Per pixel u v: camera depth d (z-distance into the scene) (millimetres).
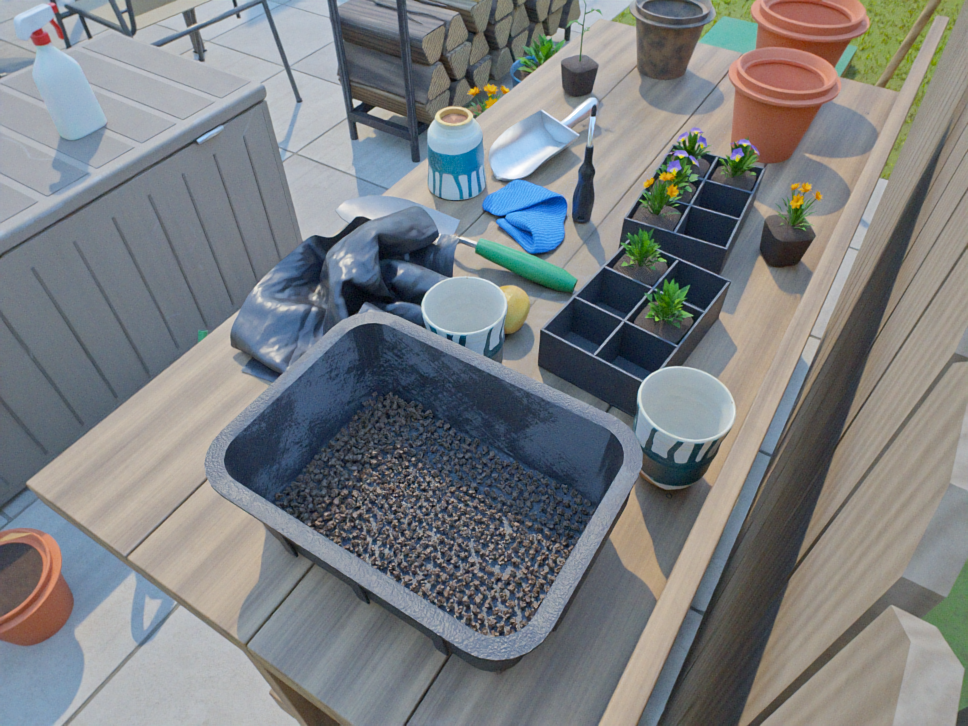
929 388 389
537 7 2745
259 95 1747
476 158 891
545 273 792
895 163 2562
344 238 717
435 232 794
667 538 600
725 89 1124
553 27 2968
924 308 519
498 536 597
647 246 739
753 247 859
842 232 687
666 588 446
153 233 1647
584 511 608
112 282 1605
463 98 2571
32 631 1354
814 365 1639
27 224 1381
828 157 993
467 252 852
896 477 365
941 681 230
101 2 2488
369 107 2622
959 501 275
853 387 719
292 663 530
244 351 724
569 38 3224
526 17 2756
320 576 576
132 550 593
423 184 947
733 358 738
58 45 3193
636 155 995
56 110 1511
